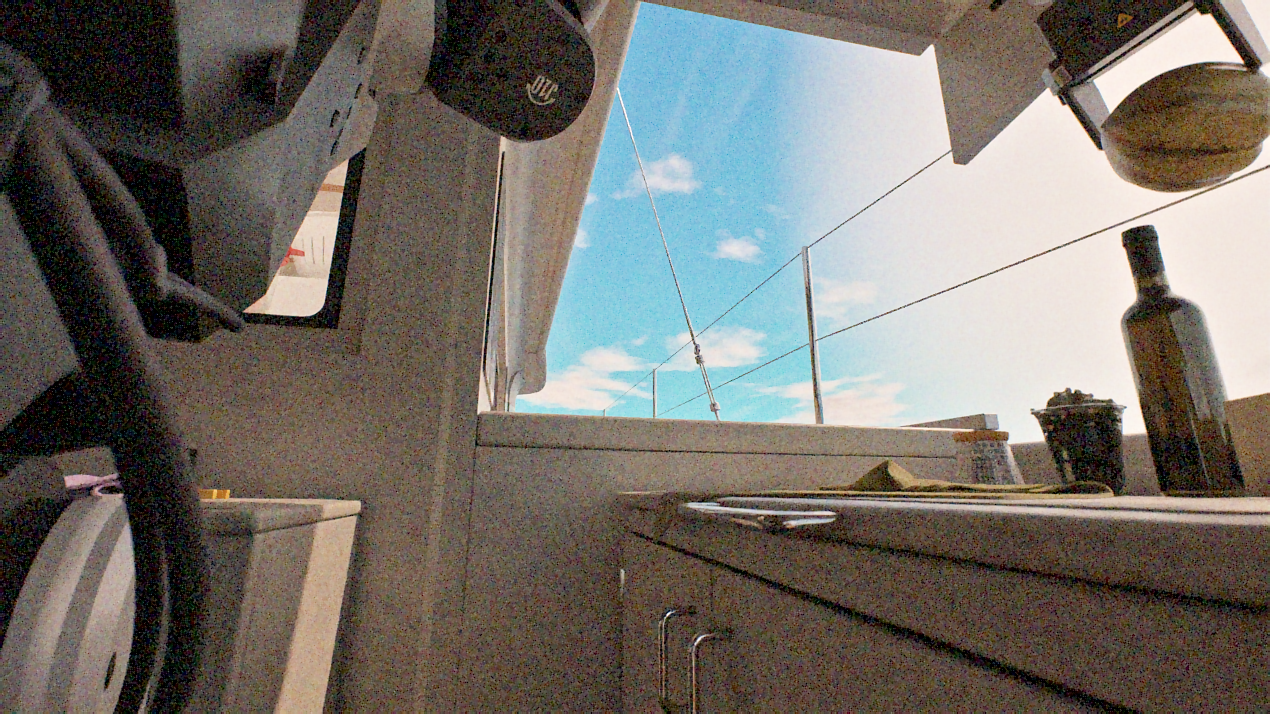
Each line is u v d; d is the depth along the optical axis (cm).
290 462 78.7
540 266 256.8
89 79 14.4
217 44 15.3
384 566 77.8
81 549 13.7
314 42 20.6
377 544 78.3
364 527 78.5
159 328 25.1
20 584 12.6
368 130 36.1
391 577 77.6
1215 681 13.2
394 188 92.9
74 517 14.3
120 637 14.2
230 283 23.2
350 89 28.8
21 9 12.6
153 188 19.8
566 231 220.5
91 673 12.8
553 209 204.3
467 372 87.5
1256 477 46.0
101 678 13.0
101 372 9.6
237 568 44.8
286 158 20.6
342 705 72.4
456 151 97.2
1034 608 18.0
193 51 14.6
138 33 13.5
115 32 13.4
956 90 121.9
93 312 9.1
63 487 17.6
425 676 75.3
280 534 50.7
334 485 79.2
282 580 51.8
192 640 11.3
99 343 9.3
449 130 98.0
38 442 20.9
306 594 58.3
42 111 8.6
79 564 13.5
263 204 21.0
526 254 236.8
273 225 22.9
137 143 15.4
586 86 39.4
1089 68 41.3
